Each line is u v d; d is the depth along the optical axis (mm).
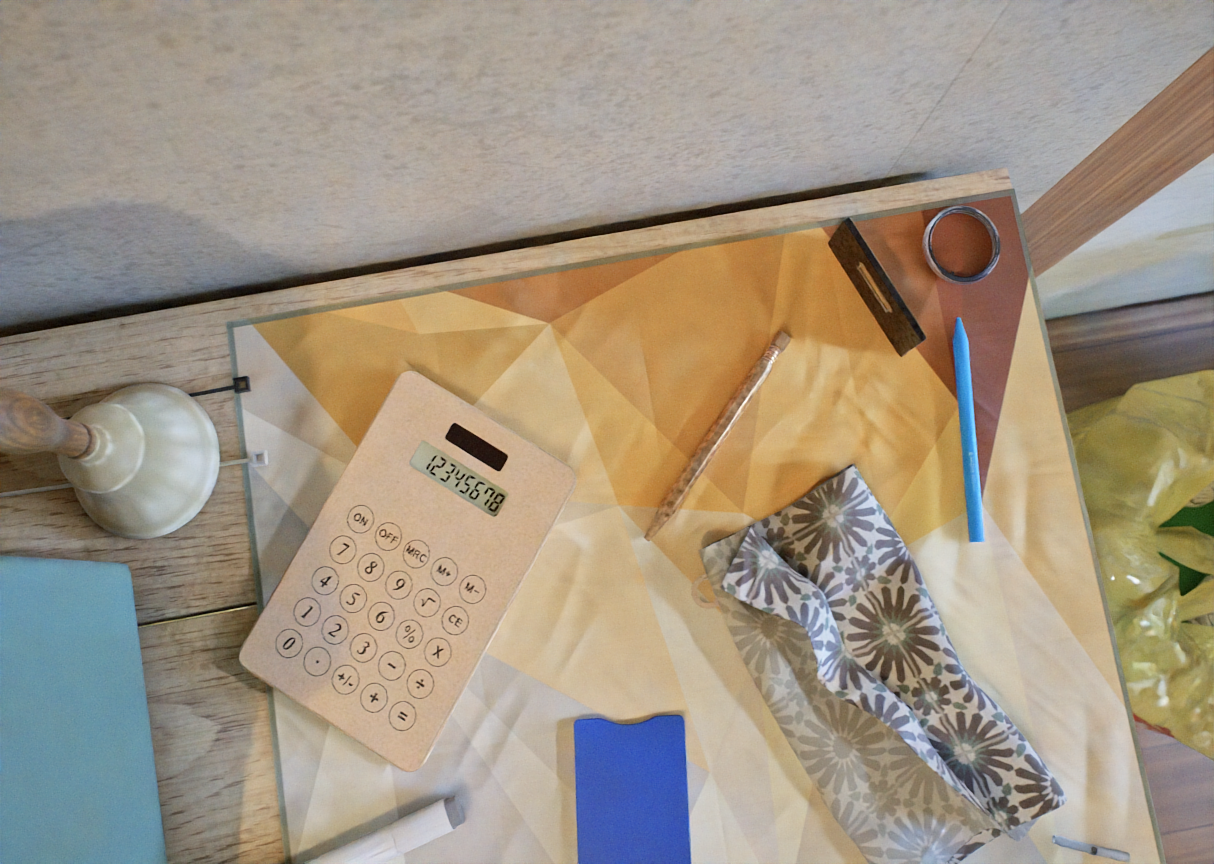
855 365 558
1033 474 550
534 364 557
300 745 528
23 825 392
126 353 557
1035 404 556
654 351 558
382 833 508
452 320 560
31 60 338
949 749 525
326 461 549
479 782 526
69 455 465
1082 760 530
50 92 358
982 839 522
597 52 398
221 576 541
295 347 557
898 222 570
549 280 564
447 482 540
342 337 558
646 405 554
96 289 547
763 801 526
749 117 480
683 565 542
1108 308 1327
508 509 536
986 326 562
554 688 533
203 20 334
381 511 535
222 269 551
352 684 523
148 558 542
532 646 536
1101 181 672
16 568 420
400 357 557
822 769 518
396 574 531
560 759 528
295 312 560
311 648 525
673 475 549
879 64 450
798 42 418
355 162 454
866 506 533
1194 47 491
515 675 534
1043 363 559
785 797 526
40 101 363
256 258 544
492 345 558
